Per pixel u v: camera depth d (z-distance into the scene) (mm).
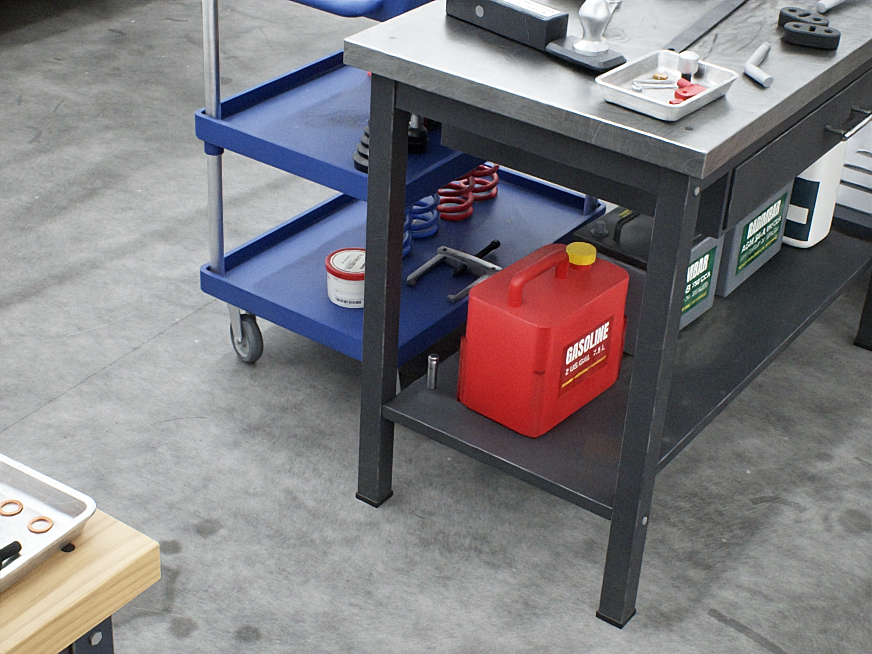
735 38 2331
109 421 2859
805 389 3081
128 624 2391
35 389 2937
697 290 2814
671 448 2497
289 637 2384
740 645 2423
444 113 2234
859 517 2726
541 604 2481
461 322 2929
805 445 2911
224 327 3169
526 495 2729
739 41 2320
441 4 2396
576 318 2445
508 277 2518
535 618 2451
